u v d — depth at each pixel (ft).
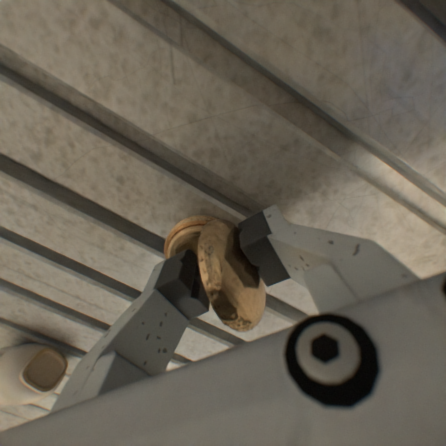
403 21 0.173
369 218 0.251
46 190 0.284
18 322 0.406
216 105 0.211
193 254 0.248
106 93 0.215
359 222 0.254
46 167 0.257
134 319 0.179
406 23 0.173
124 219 0.321
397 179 0.266
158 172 0.248
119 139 0.250
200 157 0.236
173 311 0.209
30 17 0.192
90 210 0.298
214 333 0.384
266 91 0.236
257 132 0.219
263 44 0.187
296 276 0.181
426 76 0.187
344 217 0.253
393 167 0.246
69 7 0.187
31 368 0.369
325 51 0.185
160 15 0.214
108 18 0.188
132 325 0.176
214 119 0.217
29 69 0.246
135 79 0.207
